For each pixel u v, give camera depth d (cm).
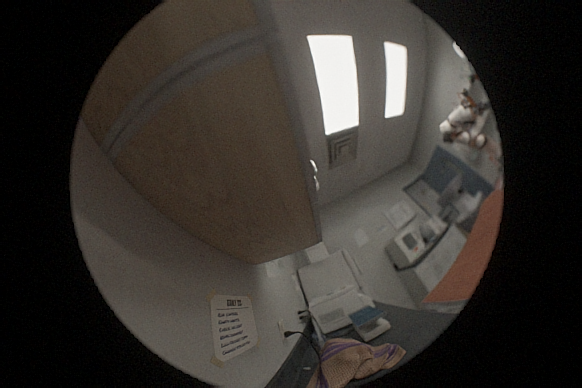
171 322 7.6
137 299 5.5
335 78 106.9
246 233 28.7
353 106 132.9
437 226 104.0
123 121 7.2
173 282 13.2
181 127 11.5
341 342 21.4
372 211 202.6
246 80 10.8
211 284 21.6
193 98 10.1
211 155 15.0
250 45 8.4
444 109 106.1
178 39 5.2
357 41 78.6
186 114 10.8
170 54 5.9
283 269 83.4
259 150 16.7
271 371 11.7
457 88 61.5
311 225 34.7
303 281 107.8
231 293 25.6
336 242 186.3
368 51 86.8
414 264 84.0
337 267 108.9
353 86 115.6
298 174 21.3
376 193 225.9
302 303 81.4
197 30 5.4
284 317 42.1
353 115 141.2
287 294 63.6
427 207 323.7
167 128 10.8
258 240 32.5
